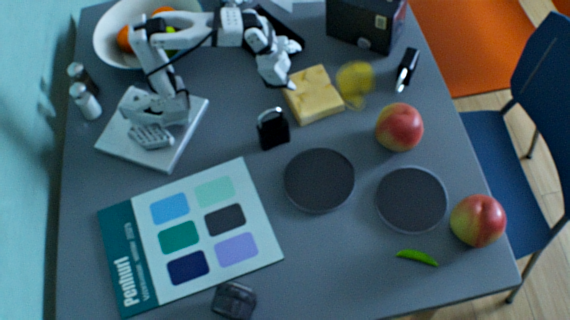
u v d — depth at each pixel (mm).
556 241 1475
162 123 854
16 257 719
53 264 843
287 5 1056
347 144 865
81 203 851
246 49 992
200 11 988
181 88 810
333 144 868
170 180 859
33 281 757
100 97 972
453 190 802
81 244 810
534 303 1384
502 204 1087
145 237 801
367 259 757
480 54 1317
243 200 821
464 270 731
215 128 907
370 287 734
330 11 938
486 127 1184
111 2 1123
